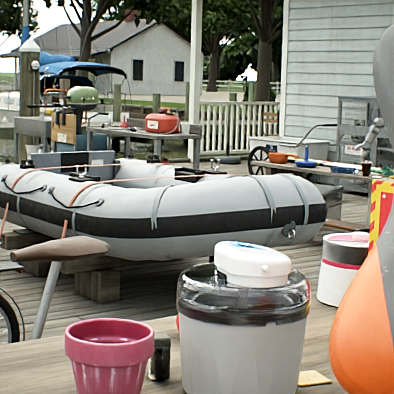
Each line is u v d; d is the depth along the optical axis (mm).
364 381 1072
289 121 12503
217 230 4708
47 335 4651
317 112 12049
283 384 1397
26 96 12669
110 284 5360
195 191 4798
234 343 1356
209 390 1390
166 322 1883
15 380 1493
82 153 6755
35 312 5094
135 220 4860
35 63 12536
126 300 5437
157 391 1464
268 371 1372
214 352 1370
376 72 1238
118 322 1438
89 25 46787
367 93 11306
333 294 2047
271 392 1384
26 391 1443
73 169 6723
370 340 1068
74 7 47670
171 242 4786
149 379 1522
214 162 14500
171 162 14194
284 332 1372
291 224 4852
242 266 1355
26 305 5245
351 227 7085
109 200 5073
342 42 11614
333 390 1489
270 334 1360
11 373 1527
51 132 10260
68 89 11070
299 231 4937
